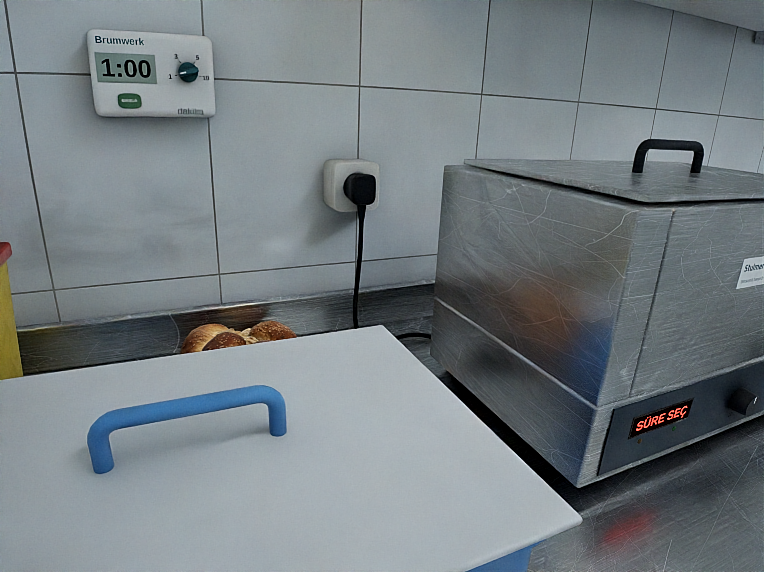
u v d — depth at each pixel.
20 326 0.574
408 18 0.654
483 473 0.277
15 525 0.225
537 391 0.454
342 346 0.421
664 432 0.445
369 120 0.679
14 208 0.539
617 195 0.373
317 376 0.372
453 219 0.556
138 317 0.618
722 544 0.381
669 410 0.434
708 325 0.419
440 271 0.596
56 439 0.287
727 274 0.406
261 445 0.293
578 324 0.398
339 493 0.259
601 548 0.377
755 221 0.399
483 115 0.750
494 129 0.766
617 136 0.877
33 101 0.514
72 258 0.582
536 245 0.435
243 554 0.219
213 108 0.566
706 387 0.451
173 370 0.371
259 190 0.649
